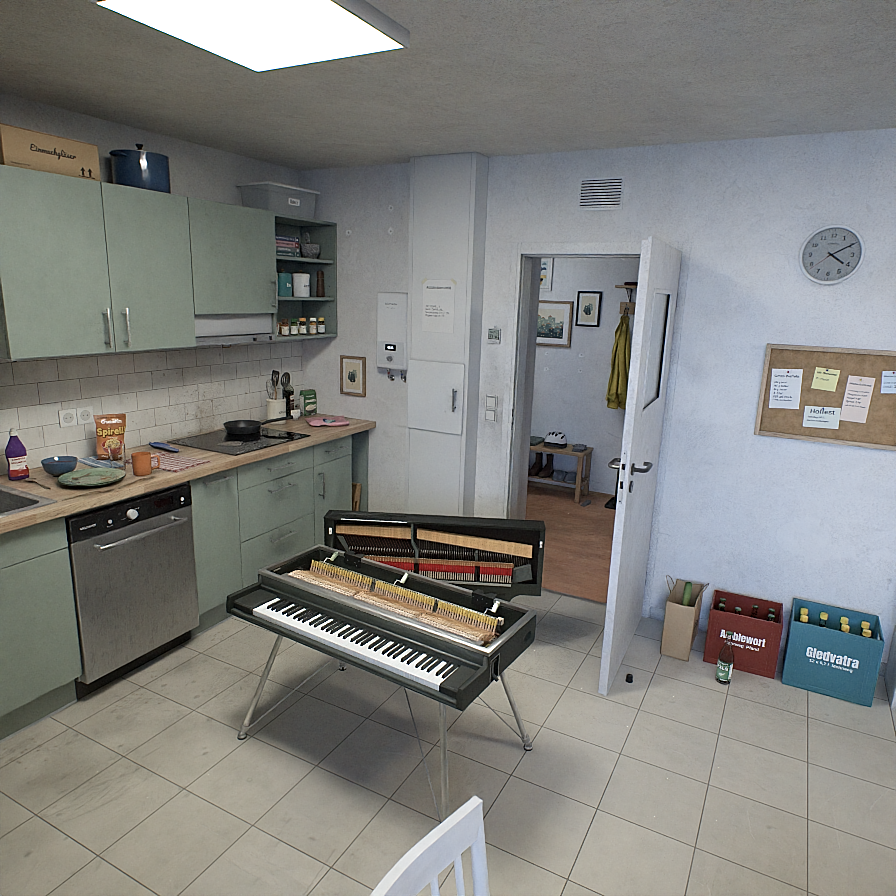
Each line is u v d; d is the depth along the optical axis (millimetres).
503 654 2158
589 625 3603
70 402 3122
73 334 2752
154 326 3090
